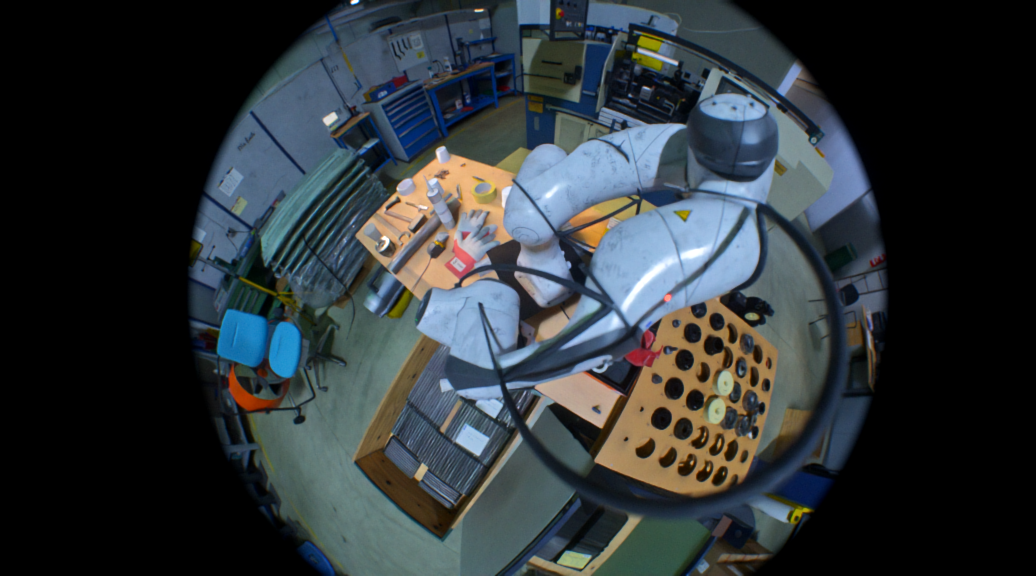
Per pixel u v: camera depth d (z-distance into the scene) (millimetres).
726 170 116
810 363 1284
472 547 657
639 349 532
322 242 1134
